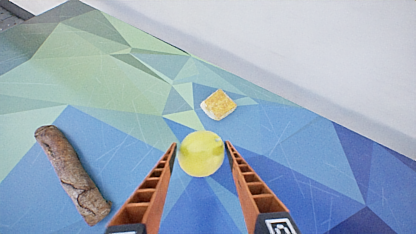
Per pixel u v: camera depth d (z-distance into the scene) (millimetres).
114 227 79
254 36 541
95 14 706
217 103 490
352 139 496
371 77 450
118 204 377
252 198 99
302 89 607
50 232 346
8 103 481
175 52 626
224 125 491
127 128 467
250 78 709
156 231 101
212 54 717
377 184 437
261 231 81
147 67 581
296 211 394
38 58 569
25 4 1546
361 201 414
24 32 626
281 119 514
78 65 565
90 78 542
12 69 540
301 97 640
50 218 357
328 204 406
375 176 447
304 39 465
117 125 470
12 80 519
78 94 510
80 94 511
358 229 384
